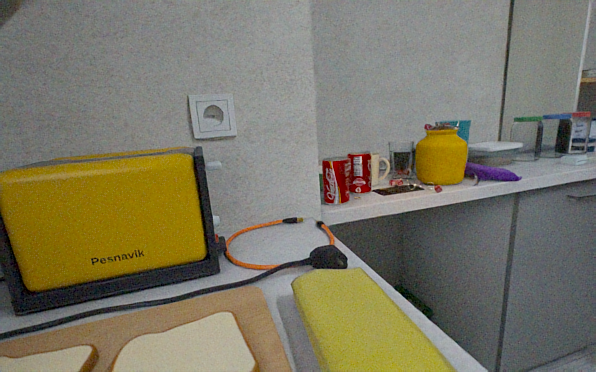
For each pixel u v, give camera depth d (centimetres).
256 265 46.6
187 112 56.5
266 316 33.1
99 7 49.3
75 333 32.5
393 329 27.2
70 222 37.9
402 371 22.2
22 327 36.7
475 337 118.8
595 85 172.8
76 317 37.1
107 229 39.3
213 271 45.0
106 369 27.3
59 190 36.8
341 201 75.6
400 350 24.3
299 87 61.6
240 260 50.1
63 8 48.0
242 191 62.8
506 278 102.2
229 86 57.6
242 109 59.2
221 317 31.4
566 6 125.5
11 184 35.2
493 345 111.0
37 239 37.1
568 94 129.0
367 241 153.1
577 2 121.7
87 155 49.4
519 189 88.9
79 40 49.4
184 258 43.3
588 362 129.7
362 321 27.9
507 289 102.4
